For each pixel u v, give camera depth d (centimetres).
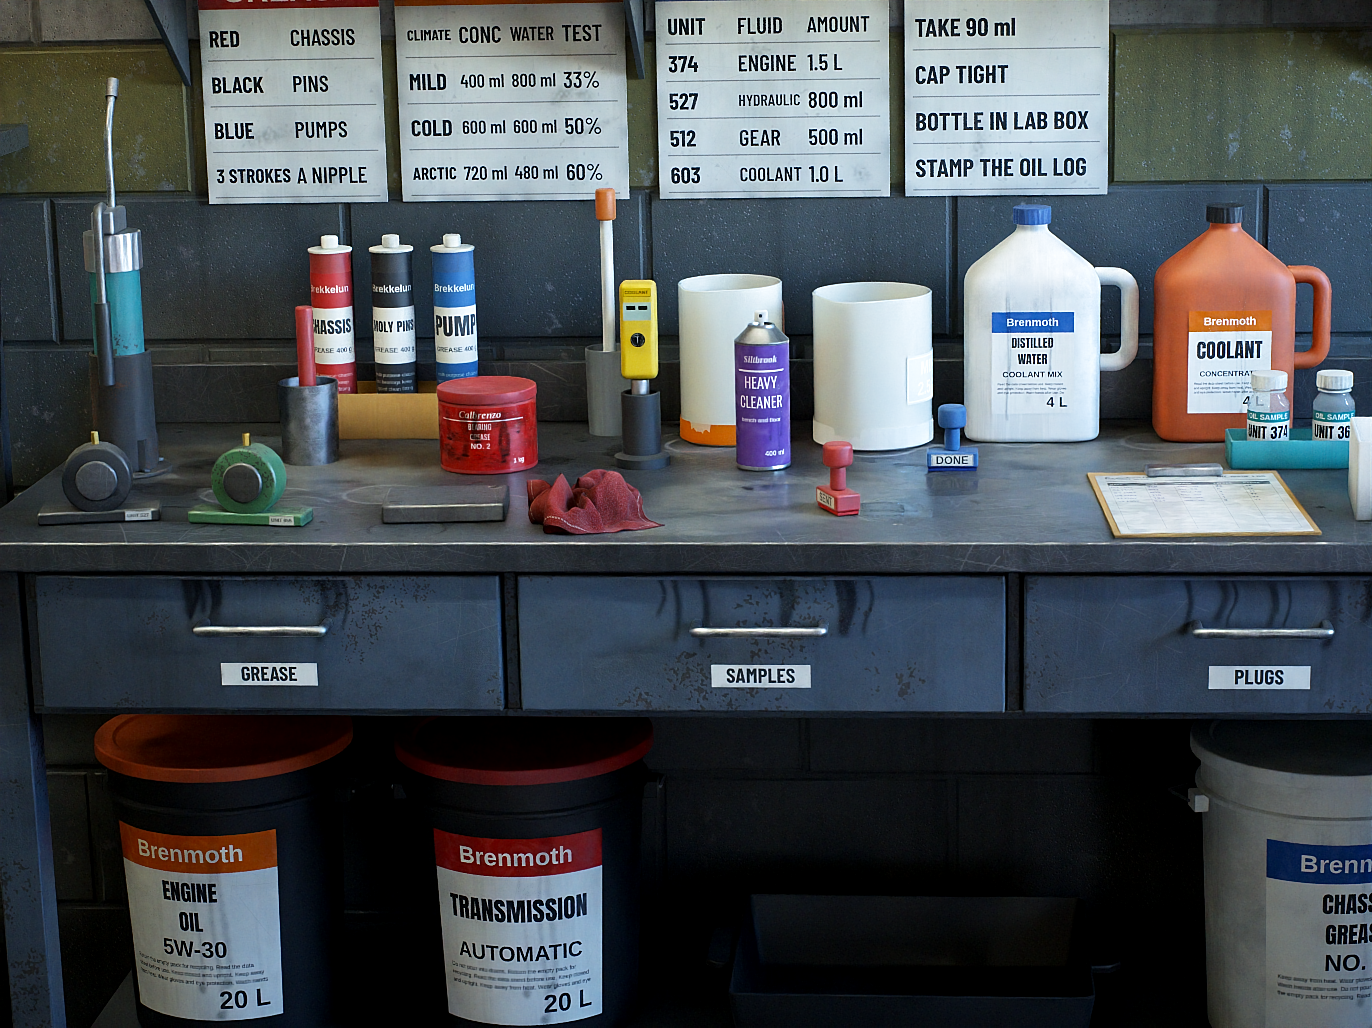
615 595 326.3
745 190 383.4
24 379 398.3
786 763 401.6
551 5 380.0
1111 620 322.1
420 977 386.6
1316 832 345.1
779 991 378.1
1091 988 352.6
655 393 359.3
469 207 387.6
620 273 388.0
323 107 385.6
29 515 342.8
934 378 383.9
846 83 379.1
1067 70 376.3
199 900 359.4
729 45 379.2
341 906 373.2
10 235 393.8
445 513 334.1
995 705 325.5
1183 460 358.3
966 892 403.9
